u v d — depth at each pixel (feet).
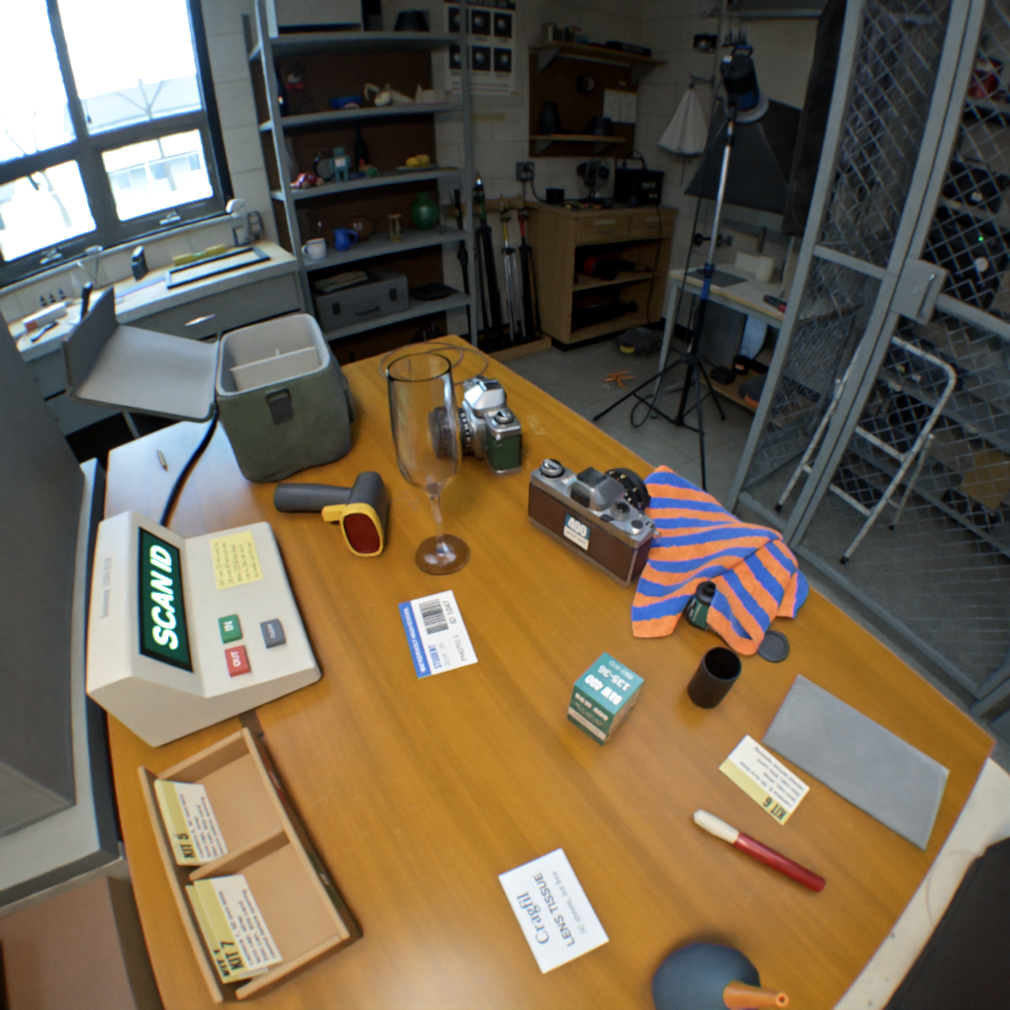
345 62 5.608
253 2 4.420
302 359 2.287
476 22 6.095
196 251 6.164
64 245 5.372
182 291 4.658
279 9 4.033
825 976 0.740
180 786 1.019
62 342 1.308
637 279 9.621
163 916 0.840
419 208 7.225
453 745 1.228
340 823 1.062
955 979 0.577
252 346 2.362
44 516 1.528
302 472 2.100
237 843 0.984
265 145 5.793
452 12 5.825
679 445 7.381
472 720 1.282
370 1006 0.756
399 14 5.135
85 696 1.262
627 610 1.548
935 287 3.078
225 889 0.861
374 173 6.069
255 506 1.936
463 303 7.990
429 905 0.928
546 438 2.262
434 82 6.473
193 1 4.099
